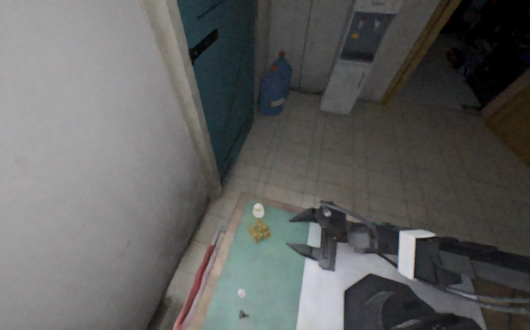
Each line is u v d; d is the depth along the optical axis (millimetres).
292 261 518
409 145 1903
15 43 364
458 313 438
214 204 1560
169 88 798
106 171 612
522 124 1759
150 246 937
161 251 1046
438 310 442
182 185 1092
